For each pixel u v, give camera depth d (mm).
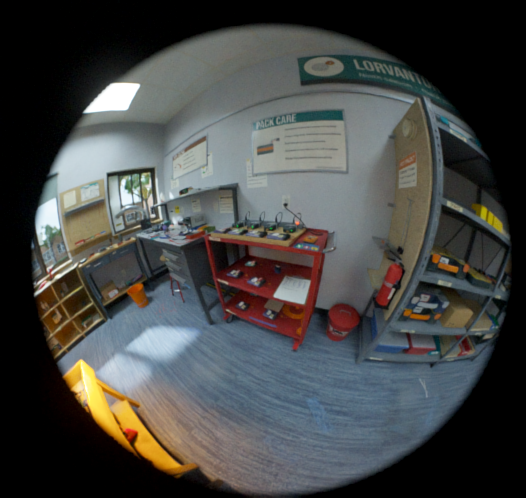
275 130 825
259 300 1357
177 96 672
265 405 600
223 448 264
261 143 924
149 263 1772
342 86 403
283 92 606
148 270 1830
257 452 267
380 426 267
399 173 545
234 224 1084
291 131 786
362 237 921
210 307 1235
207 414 481
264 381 776
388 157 578
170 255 1003
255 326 1281
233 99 762
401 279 537
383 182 682
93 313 831
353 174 764
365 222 867
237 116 861
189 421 392
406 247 529
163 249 1092
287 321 1105
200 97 818
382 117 430
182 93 654
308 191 969
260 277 1059
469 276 260
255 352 1015
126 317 1102
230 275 1108
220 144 1071
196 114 969
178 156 1363
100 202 833
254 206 1225
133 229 1451
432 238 338
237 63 395
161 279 1997
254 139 927
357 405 493
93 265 764
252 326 1280
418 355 565
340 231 986
